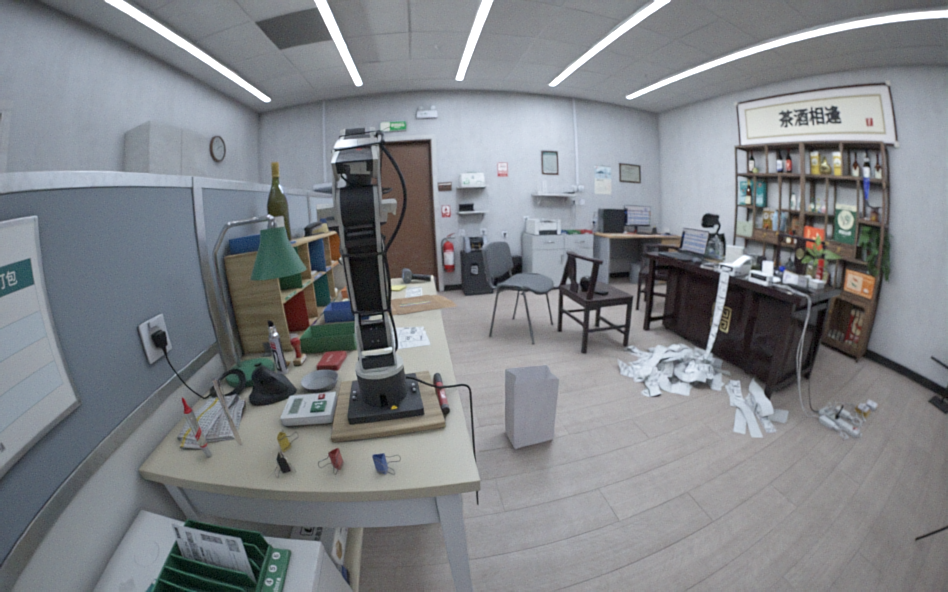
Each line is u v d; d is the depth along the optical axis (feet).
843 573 1.177
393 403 1.888
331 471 1.415
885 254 4.131
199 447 1.384
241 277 2.573
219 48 5.267
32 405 0.408
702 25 5.430
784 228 8.355
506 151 13.732
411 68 9.880
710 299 7.272
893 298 4.256
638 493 3.687
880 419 3.022
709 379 5.982
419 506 1.513
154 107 4.731
